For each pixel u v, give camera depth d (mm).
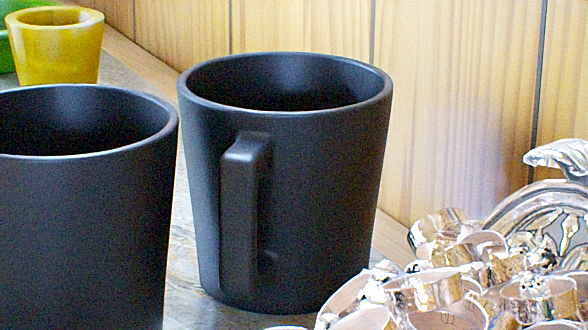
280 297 541
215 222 537
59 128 538
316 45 696
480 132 571
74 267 473
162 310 520
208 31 825
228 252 501
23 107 530
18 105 529
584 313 369
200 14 832
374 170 540
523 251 380
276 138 508
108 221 471
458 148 589
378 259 600
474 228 410
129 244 481
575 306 333
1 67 856
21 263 472
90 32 788
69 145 541
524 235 413
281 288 539
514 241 414
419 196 625
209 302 556
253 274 503
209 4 817
